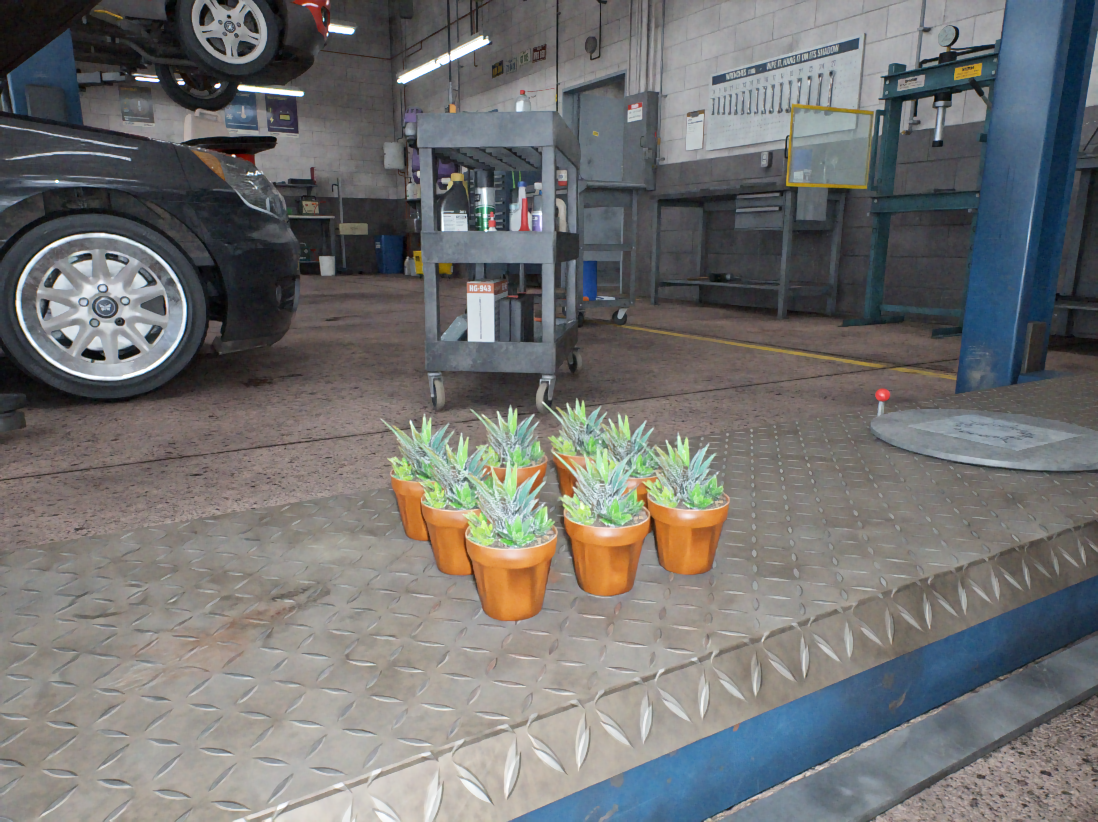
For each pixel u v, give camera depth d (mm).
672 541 829
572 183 2949
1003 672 901
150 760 542
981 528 980
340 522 995
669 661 667
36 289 2376
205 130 5918
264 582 820
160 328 3006
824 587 811
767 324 4999
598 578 781
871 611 786
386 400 2599
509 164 2860
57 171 2297
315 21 5511
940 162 4867
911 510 1044
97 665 662
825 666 730
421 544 923
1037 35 2031
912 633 795
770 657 710
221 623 733
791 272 5973
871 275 4903
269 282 2792
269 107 11800
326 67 12108
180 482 1715
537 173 8613
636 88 7273
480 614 750
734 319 5320
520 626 727
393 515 1021
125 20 4768
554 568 856
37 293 2382
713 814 679
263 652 681
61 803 502
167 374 2585
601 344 4023
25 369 2397
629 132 7285
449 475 842
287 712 596
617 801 614
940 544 927
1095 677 876
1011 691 847
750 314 5685
